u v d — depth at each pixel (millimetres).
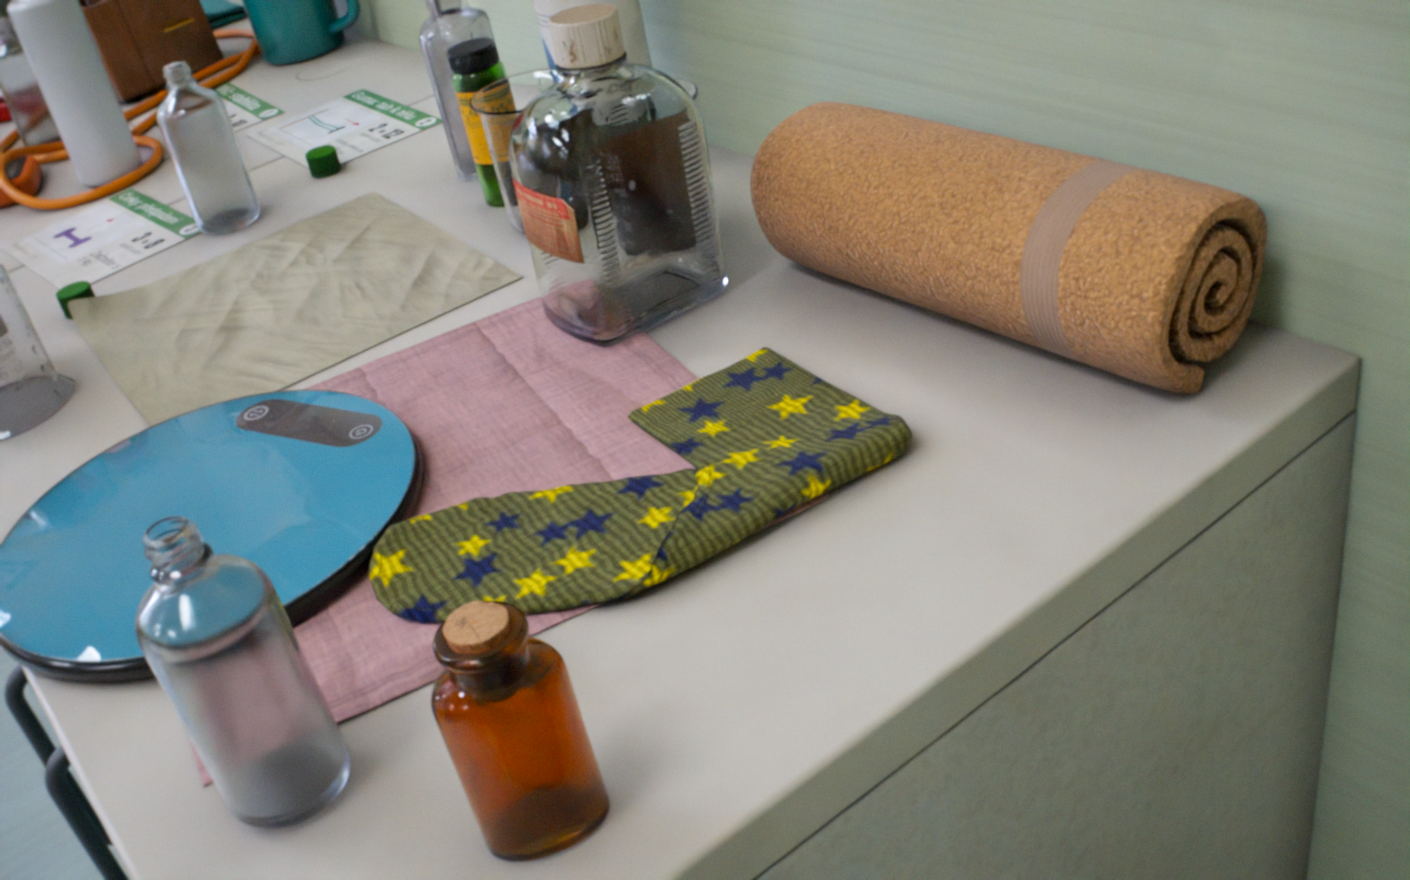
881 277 657
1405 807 678
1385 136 522
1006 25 652
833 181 654
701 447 595
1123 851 602
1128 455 548
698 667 490
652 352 682
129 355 787
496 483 609
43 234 986
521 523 572
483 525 576
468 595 538
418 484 606
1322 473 592
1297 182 564
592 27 629
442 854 438
